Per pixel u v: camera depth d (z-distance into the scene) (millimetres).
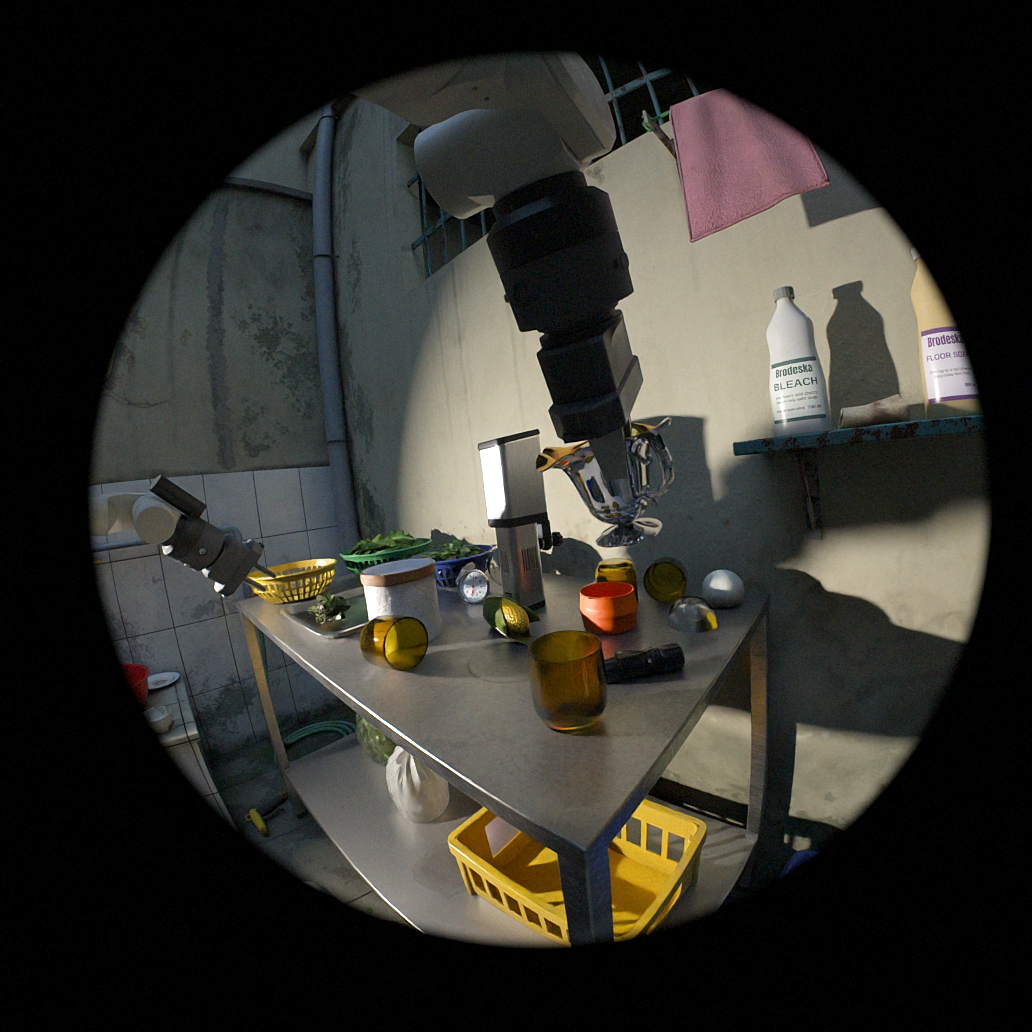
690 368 763
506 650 595
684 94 1593
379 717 437
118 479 1220
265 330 1654
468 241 2600
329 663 600
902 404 476
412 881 702
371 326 1568
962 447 488
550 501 1040
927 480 530
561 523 1024
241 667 1520
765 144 475
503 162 212
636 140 758
